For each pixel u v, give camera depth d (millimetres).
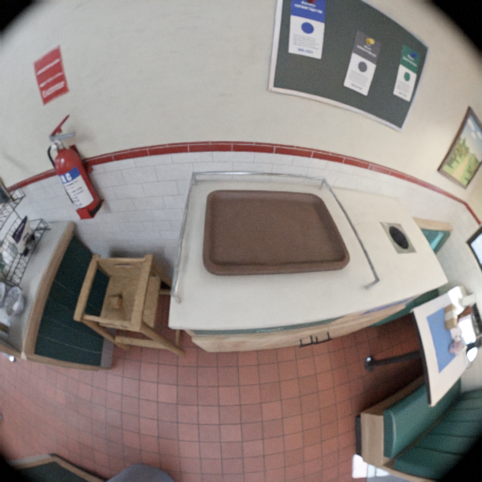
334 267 428
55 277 679
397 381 939
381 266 475
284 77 377
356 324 707
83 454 472
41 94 260
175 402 961
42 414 555
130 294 923
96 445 581
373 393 927
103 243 973
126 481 328
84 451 497
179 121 492
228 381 1089
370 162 595
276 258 460
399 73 265
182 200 766
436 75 192
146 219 842
